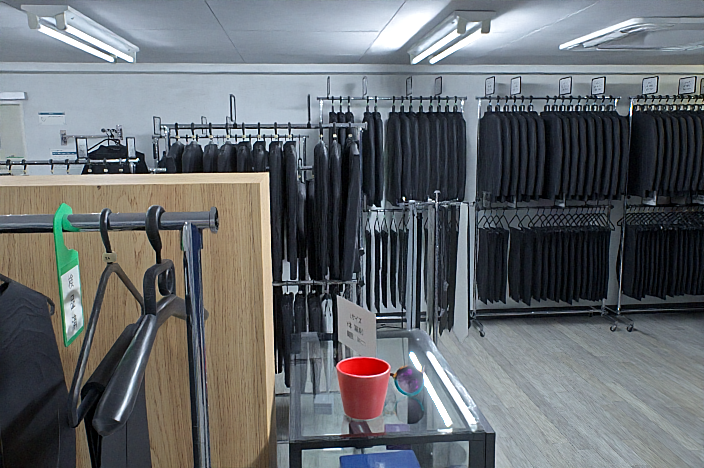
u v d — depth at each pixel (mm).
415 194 4989
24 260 1090
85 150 3572
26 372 925
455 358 4791
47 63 4876
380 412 1172
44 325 983
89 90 5164
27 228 804
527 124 5069
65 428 1052
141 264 1112
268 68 5058
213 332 1144
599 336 5301
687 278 5518
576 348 5001
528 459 3272
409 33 3666
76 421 661
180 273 1121
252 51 4345
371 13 3083
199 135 5027
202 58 4690
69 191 1079
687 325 5598
